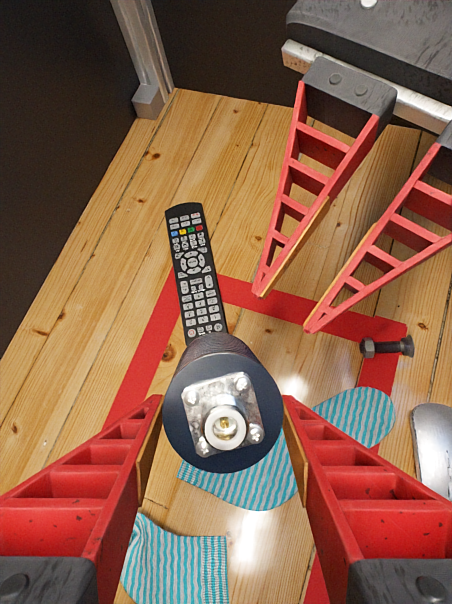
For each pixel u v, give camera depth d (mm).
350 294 491
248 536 409
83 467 98
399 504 84
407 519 83
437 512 82
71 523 84
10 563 68
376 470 97
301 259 517
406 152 557
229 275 523
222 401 123
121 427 123
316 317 141
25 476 462
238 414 119
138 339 507
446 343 453
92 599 68
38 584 64
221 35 545
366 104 139
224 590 391
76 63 493
